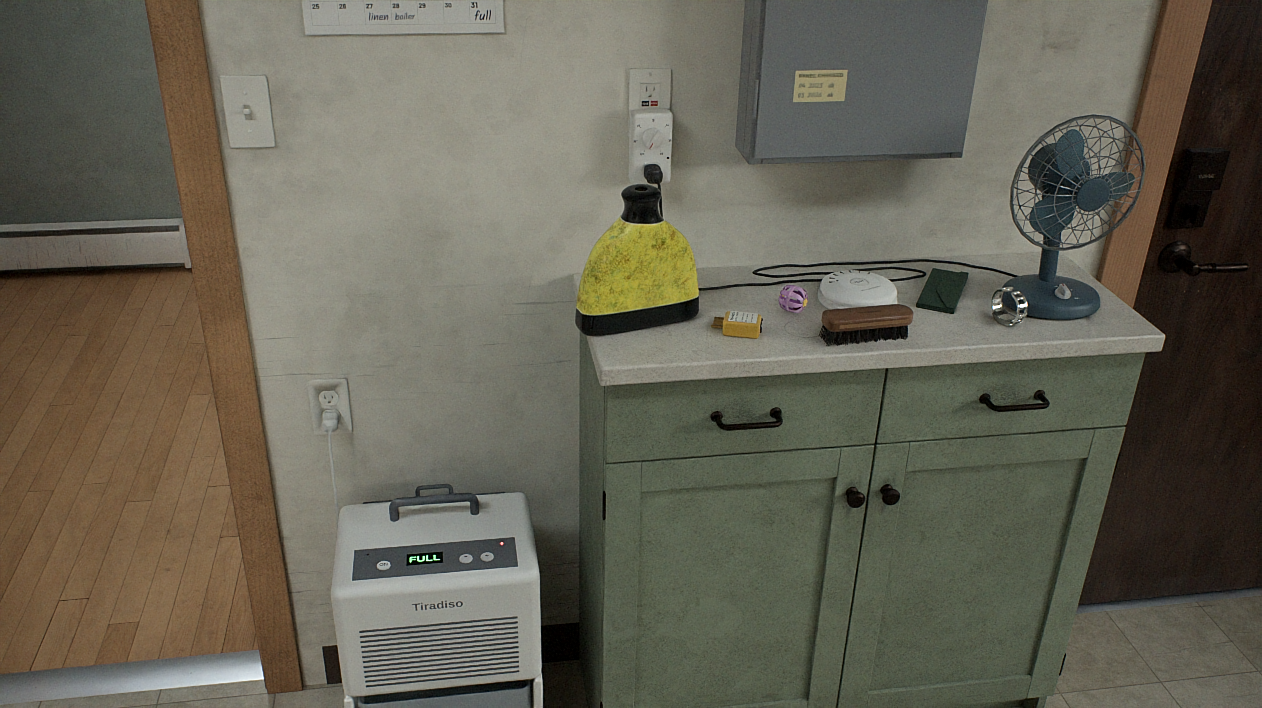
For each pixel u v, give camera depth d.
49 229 3.945
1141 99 2.006
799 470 1.867
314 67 1.757
